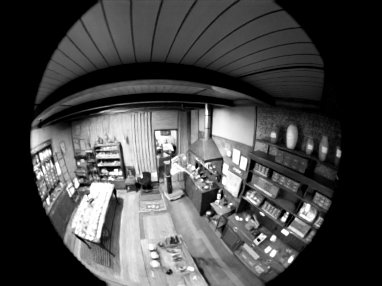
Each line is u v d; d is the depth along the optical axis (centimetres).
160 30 26.7
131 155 376.1
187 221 246.3
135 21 17.5
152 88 122.7
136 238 165.0
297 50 11.7
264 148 140.9
